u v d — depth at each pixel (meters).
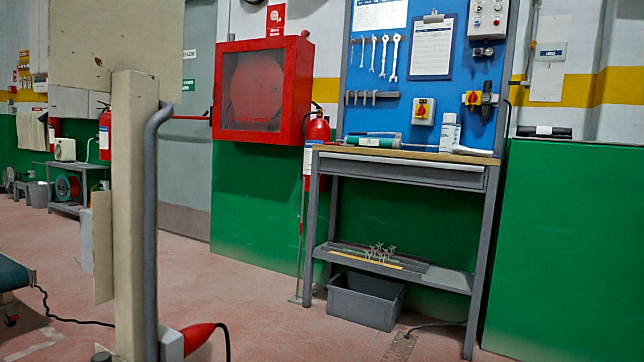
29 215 3.261
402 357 1.479
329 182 2.100
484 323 1.598
